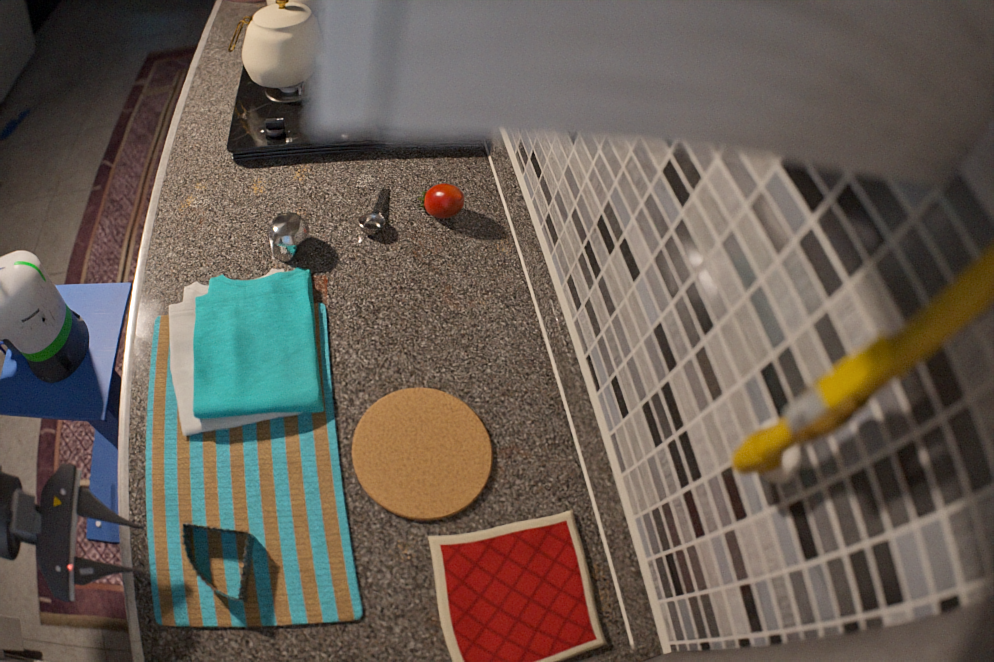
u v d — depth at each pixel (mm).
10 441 1259
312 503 627
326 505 630
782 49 146
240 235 814
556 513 690
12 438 1267
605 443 698
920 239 262
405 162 968
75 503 459
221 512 592
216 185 857
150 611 502
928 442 261
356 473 659
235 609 533
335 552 602
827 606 335
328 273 811
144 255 755
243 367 672
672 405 557
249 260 794
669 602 565
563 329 780
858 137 191
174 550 549
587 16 129
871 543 301
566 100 154
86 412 771
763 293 415
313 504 627
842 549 328
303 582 573
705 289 490
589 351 739
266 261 799
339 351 749
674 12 131
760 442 354
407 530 641
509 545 648
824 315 351
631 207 602
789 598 379
